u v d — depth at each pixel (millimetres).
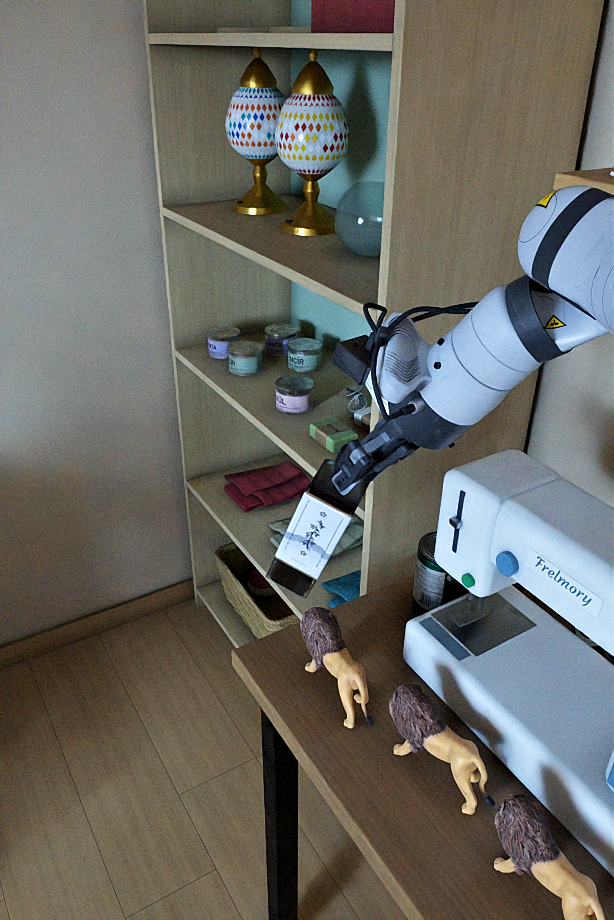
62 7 1293
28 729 1700
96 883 1389
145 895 1371
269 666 912
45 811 1518
